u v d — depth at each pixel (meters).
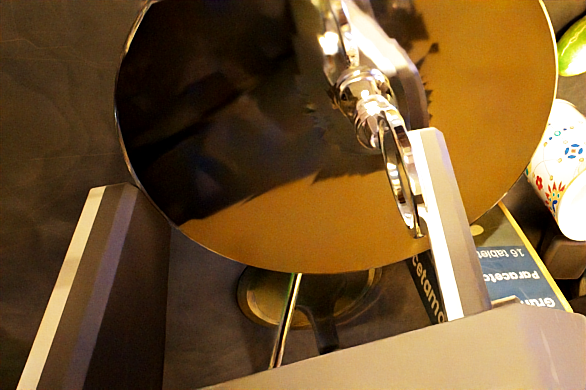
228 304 0.245
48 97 0.167
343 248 0.164
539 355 0.089
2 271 0.191
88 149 0.181
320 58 0.131
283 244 0.153
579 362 0.097
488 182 0.177
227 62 0.119
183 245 0.218
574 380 0.092
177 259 0.220
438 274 0.109
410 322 0.315
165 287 0.129
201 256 0.225
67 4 0.156
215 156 0.130
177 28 0.110
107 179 0.189
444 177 0.129
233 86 0.123
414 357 0.087
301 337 0.280
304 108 0.137
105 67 0.170
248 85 0.125
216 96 0.122
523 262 0.246
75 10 0.158
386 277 0.284
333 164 0.150
